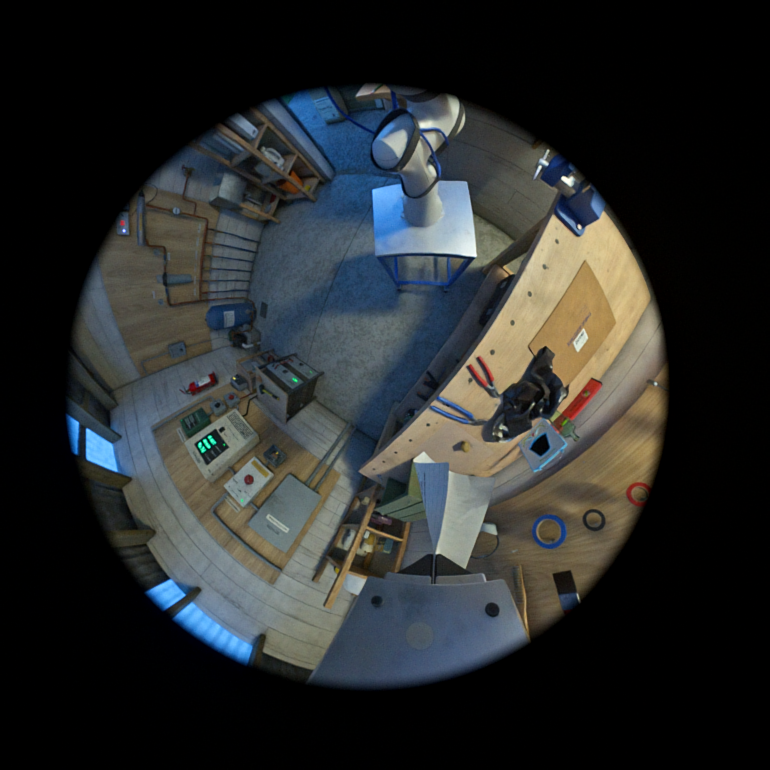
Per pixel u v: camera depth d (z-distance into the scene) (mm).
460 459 543
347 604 359
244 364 1791
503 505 336
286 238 1079
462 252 336
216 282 1049
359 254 1015
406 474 710
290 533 644
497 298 562
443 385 470
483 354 352
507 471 441
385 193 287
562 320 176
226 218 560
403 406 1280
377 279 1088
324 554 672
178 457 535
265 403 1459
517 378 326
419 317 1124
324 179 574
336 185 632
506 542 208
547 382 269
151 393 577
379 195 298
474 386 403
